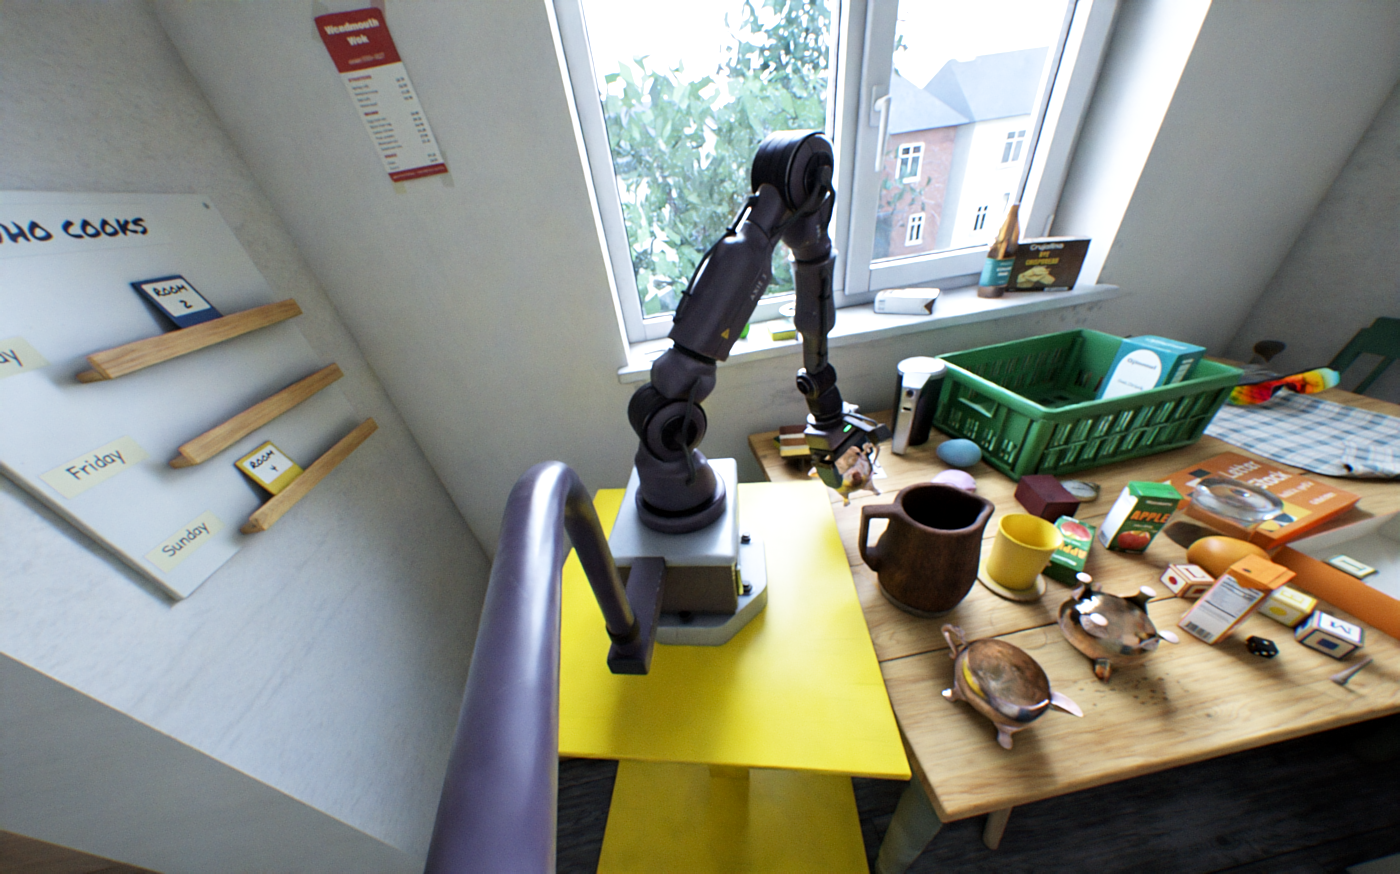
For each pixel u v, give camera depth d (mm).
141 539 438
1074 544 605
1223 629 480
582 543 297
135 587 434
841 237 1014
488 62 636
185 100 582
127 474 436
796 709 478
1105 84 902
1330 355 995
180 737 448
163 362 487
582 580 686
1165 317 1083
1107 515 687
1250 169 902
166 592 457
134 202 489
